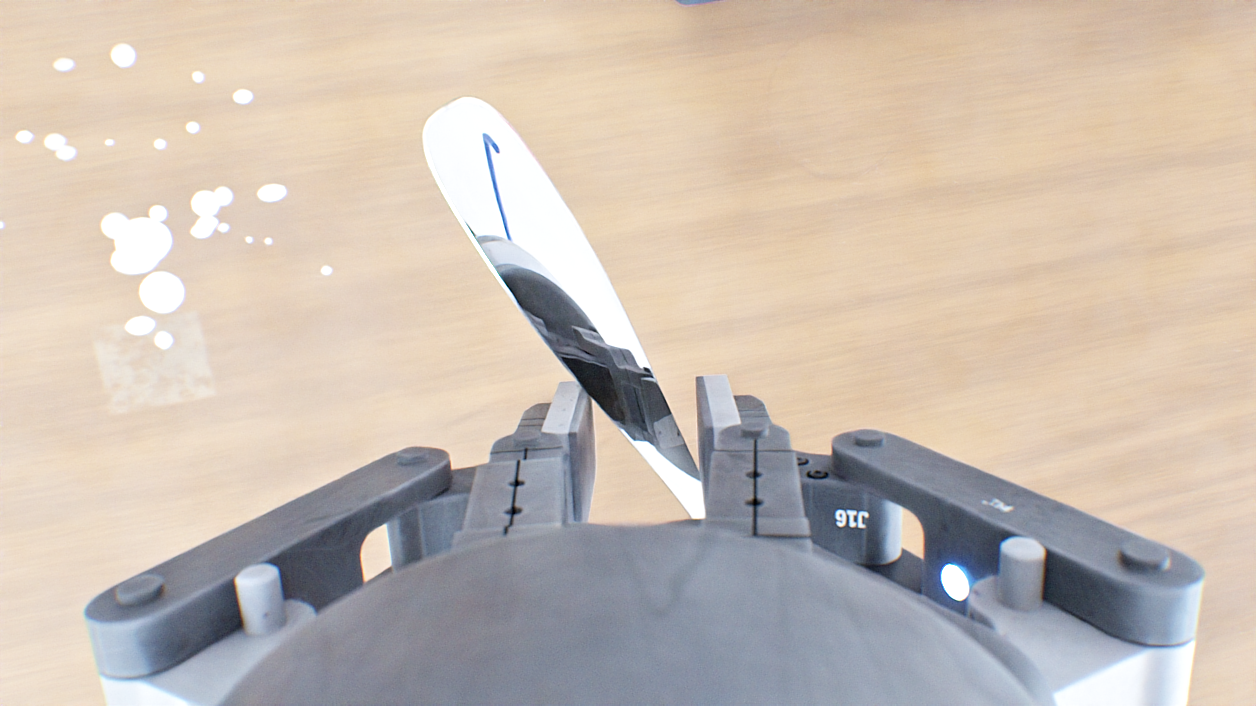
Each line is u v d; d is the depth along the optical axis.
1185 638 0.095
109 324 0.310
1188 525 0.385
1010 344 0.363
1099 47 0.356
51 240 0.304
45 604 0.316
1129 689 0.095
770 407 0.350
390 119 0.317
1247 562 0.392
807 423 0.353
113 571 0.319
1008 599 0.104
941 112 0.348
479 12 0.318
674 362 0.342
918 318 0.356
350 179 0.317
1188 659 0.096
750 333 0.346
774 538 0.093
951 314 0.358
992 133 0.353
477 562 0.055
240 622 0.108
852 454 0.136
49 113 0.300
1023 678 0.082
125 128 0.304
